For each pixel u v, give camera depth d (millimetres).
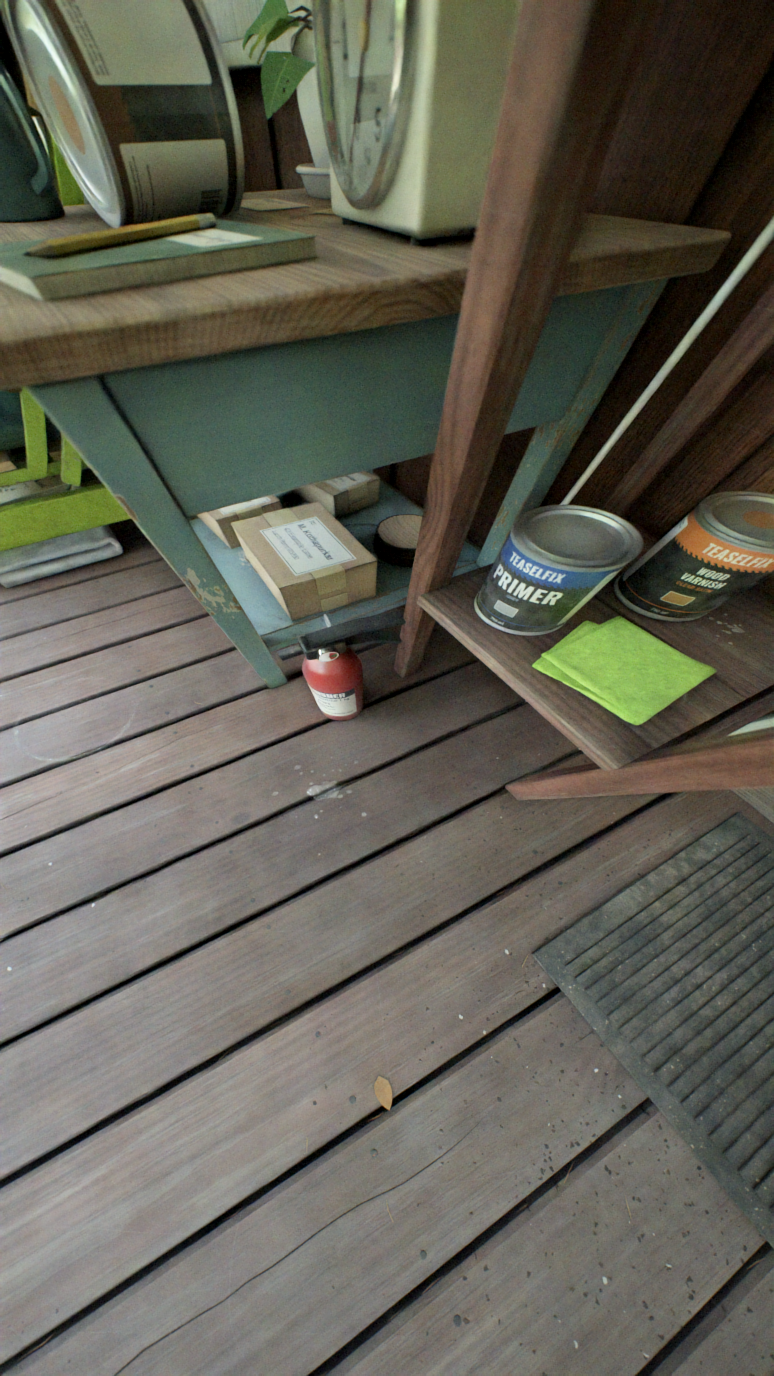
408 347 259
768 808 552
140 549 905
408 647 566
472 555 654
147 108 248
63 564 839
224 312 187
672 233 264
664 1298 330
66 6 215
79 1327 327
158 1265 347
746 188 276
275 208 347
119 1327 326
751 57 247
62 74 235
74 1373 314
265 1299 332
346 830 547
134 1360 317
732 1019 426
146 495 268
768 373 319
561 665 349
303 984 451
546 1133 384
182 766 604
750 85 253
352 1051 419
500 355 200
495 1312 327
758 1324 322
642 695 330
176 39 237
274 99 311
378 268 219
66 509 760
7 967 464
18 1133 388
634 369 391
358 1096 400
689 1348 317
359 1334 329
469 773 591
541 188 145
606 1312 326
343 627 392
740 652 365
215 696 675
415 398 295
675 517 440
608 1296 331
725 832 534
